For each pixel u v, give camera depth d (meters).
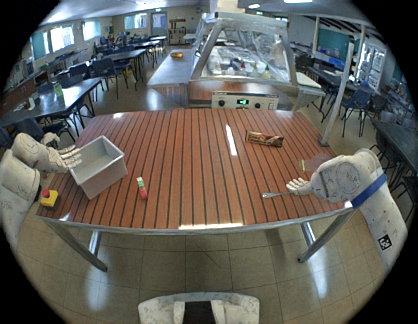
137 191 0.688
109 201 0.643
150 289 0.987
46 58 3.640
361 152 0.315
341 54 5.250
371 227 0.249
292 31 6.483
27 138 0.271
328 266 1.054
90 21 5.423
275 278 1.049
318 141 0.959
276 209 0.637
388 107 3.142
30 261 0.899
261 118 1.127
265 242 1.269
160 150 0.873
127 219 0.593
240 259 1.176
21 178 0.218
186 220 0.605
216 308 0.581
